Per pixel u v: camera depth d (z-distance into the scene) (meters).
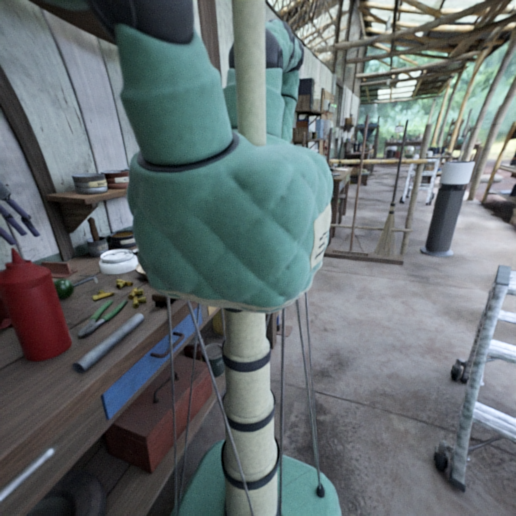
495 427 1.218
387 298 2.664
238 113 0.571
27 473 0.437
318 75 4.790
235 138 0.515
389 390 1.735
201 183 0.460
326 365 1.913
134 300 0.896
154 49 0.383
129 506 1.070
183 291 0.581
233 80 0.672
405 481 1.321
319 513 1.045
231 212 0.471
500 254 3.541
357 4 7.207
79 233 1.275
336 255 3.508
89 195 1.128
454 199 3.283
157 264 0.570
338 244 3.950
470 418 1.245
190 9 0.400
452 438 1.495
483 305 2.555
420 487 1.308
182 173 0.454
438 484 1.325
